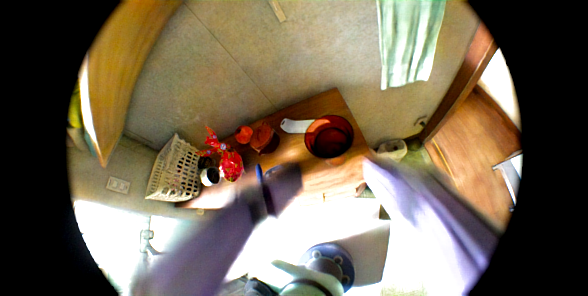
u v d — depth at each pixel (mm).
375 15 203
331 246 283
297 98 454
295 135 399
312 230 357
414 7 118
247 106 455
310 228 363
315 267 218
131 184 394
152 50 188
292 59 322
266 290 167
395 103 504
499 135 387
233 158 393
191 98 368
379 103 503
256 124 515
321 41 279
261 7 191
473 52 180
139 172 454
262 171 395
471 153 535
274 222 1094
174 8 126
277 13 206
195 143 600
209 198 458
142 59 178
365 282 220
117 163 344
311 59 326
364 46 286
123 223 792
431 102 493
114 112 187
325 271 201
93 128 109
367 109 535
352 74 376
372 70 359
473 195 436
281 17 215
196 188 492
